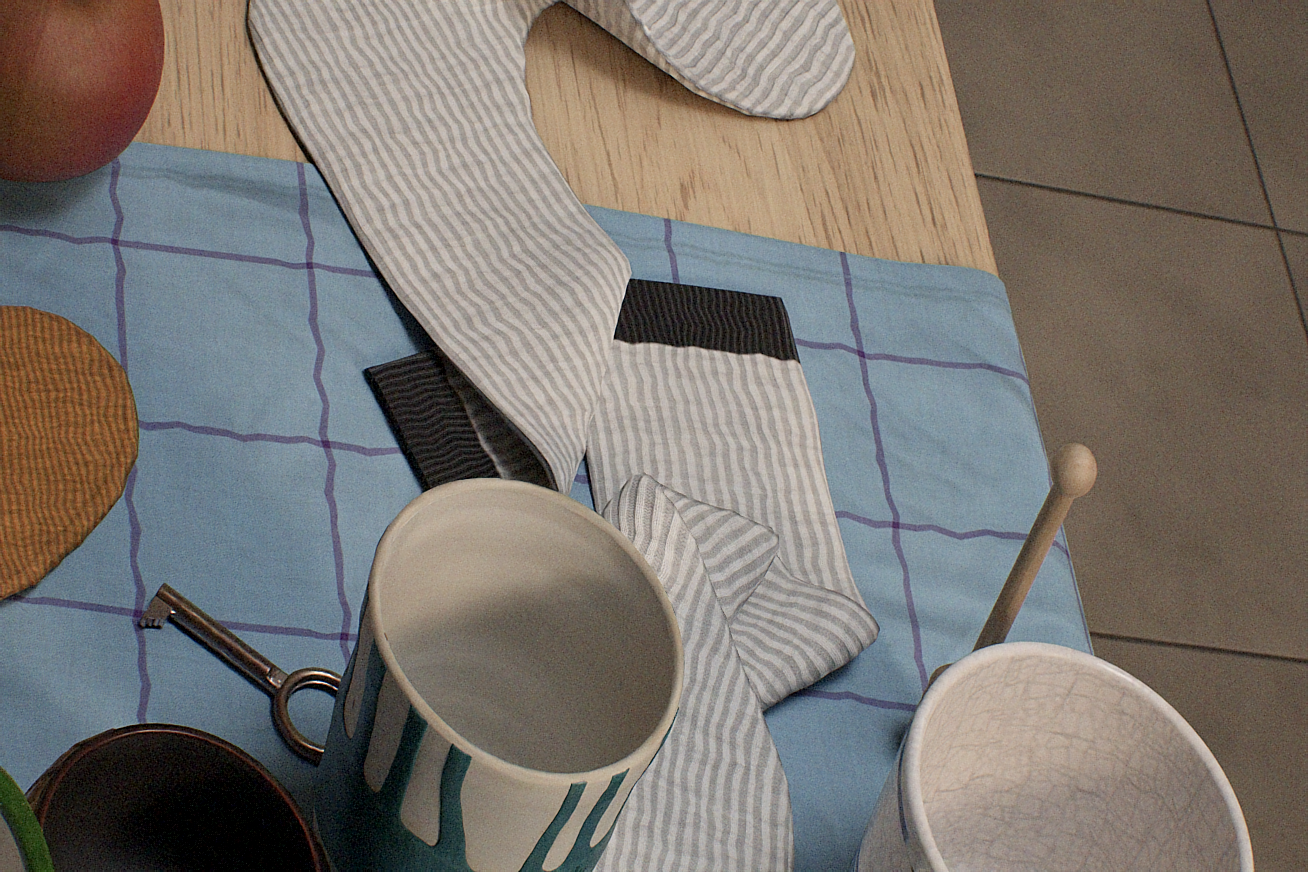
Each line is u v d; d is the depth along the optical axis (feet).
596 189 3.784
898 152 3.982
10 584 3.197
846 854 3.370
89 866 3.015
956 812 3.312
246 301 3.521
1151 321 7.948
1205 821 3.201
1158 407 7.792
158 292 3.489
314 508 3.397
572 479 3.474
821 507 3.601
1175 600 7.463
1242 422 7.856
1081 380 7.758
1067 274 7.945
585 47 3.909
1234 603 7.517
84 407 3.360
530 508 3.044
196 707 3.215
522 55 3.847
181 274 3.513
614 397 3.593
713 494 3.558
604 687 3.078
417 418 3.487
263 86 3.707
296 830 2.935
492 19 3.864
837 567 3.560
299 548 3.363
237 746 3.206
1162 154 8.303
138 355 3.434
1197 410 7.829
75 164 3.413
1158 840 3.254
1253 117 8.501
